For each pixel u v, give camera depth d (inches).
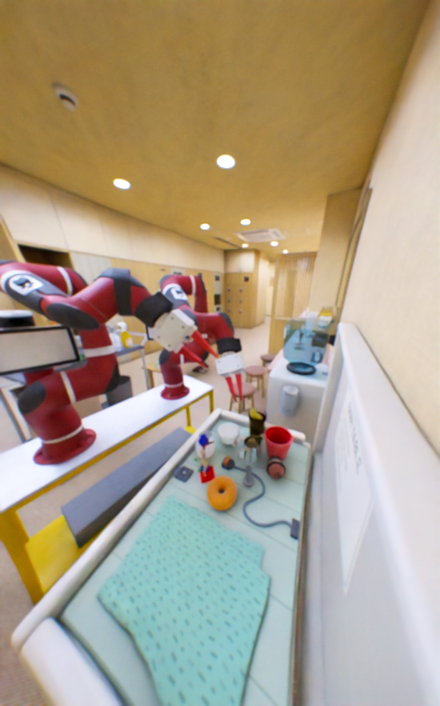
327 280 107.81
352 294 37.39
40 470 32.83
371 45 42.40
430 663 3.13
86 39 43.05
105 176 87.26
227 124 57.09
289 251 253.10
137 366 142.53
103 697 14.02
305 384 41.14
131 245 136.99
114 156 73.65
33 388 28.74
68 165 82.57
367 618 9.27
